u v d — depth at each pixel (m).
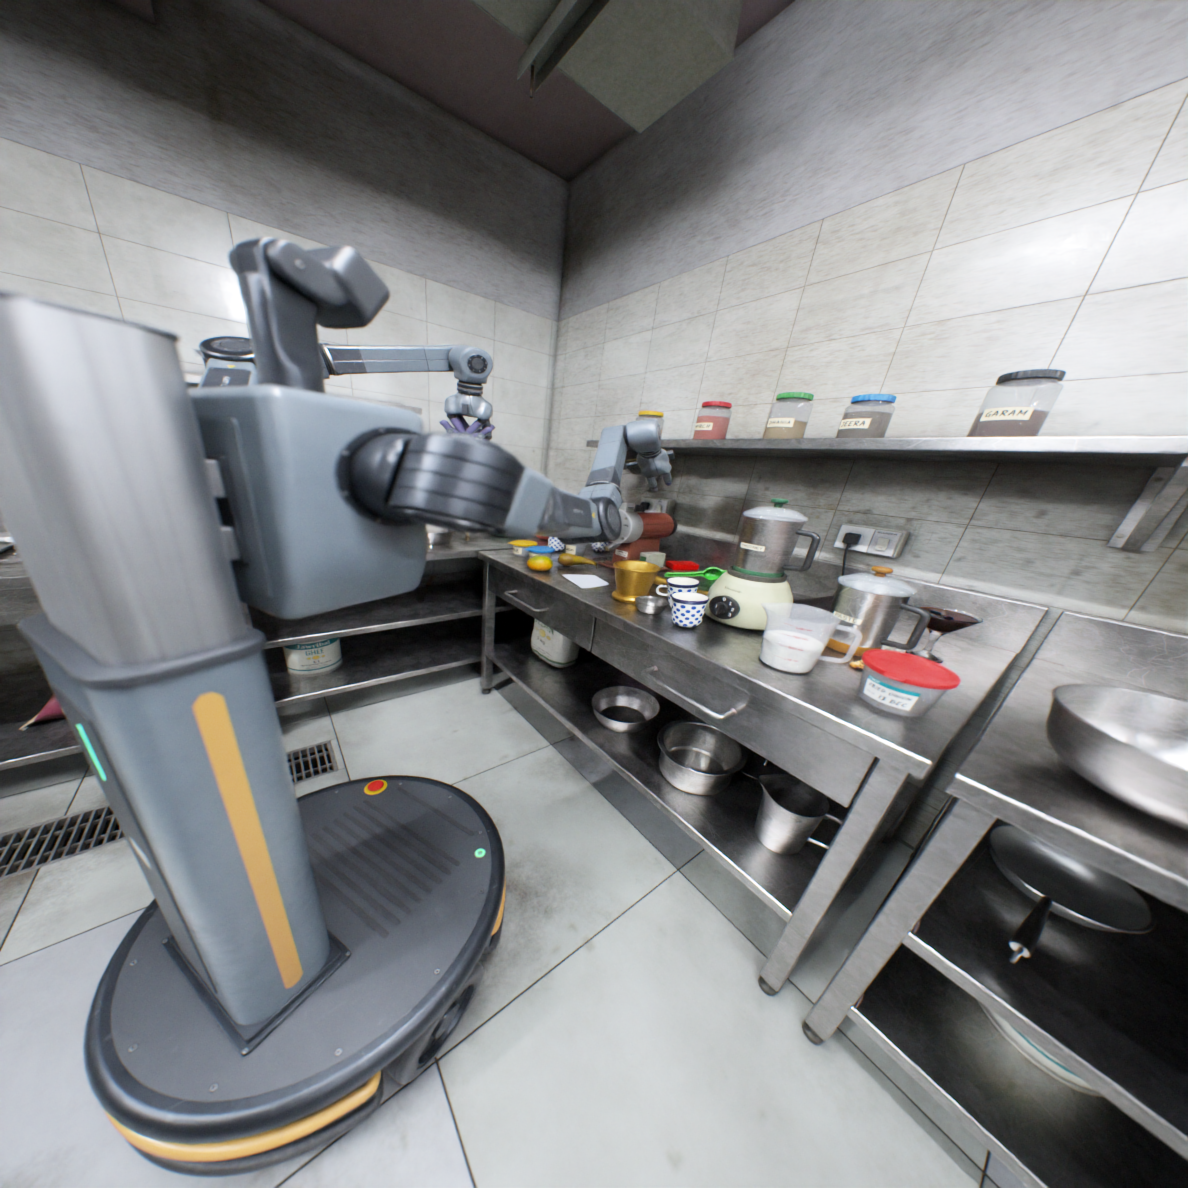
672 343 1.548
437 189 1.586
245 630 0.417
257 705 0.423
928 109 0.922
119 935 0.824
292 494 0.366
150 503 0.320
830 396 1.163
